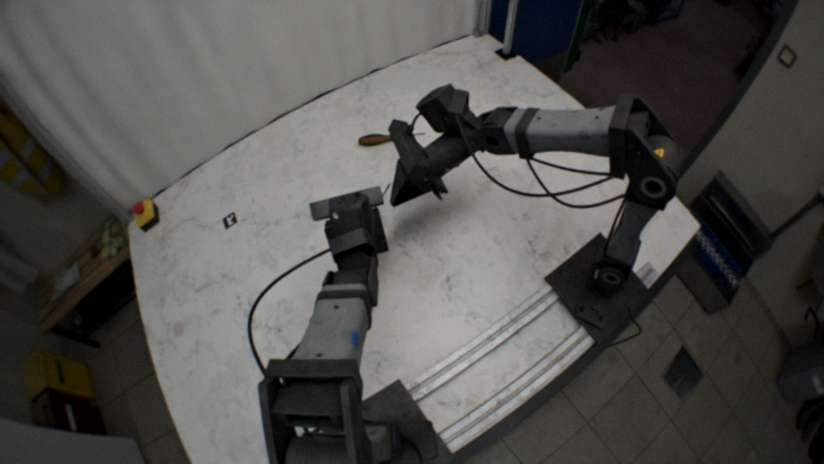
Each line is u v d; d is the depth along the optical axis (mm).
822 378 842
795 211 1086
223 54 755
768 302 1423
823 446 831
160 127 779
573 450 1224
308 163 947
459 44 1198
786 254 1215
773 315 1401
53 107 479
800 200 1036
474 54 1166
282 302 764
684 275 1500
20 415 676
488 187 897
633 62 2423
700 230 1466
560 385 669
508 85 1084
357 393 276
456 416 647
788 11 664
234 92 870
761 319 1402
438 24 1113
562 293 715
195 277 791
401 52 1132
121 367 1354
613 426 1256
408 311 754
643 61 2443
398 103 1047
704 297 1419
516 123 494
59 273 1113
